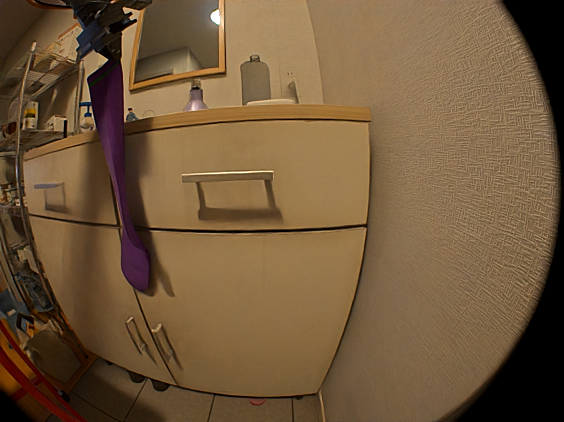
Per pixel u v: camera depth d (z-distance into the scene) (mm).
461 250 118
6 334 153
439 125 154
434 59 130
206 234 331
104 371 487
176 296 358
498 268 59
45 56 423
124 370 535
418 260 195
